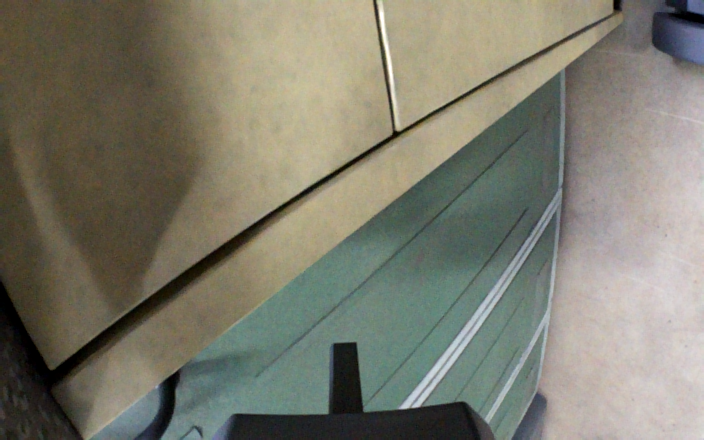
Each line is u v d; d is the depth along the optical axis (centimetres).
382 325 36.0
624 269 68.7
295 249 11.4
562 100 63.7
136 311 8.7
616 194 65.1
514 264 59.0
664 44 36.0
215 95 8.6
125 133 7.2
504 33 18.0
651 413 70.6
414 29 13.1
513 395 79.8
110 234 7.4
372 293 33.9
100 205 7.1
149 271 8.2
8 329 5.5
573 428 98.3
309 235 11.7
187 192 8.6
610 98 59.0
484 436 10.8
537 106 54.1
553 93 59.1
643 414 73.1
